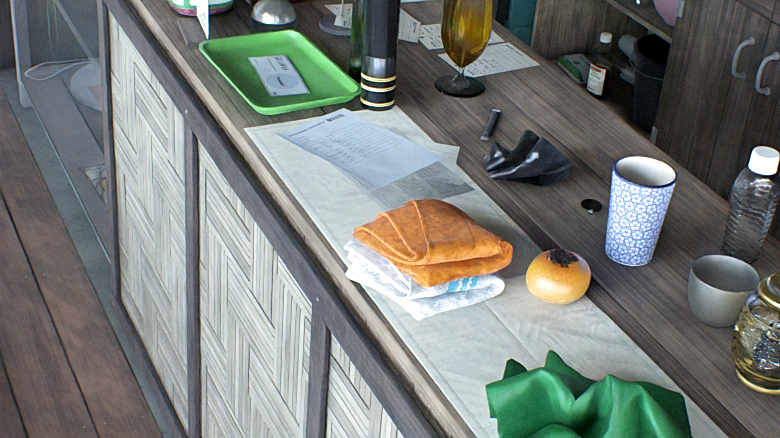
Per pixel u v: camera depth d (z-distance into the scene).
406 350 1.475
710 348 1.522
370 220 1.713
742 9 3.190
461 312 1.547
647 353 1.504
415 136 1.929
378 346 1.528
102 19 2.520
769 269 1.681
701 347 1.522
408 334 1.501
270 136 1.896
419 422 1.412
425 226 1.590
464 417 1.380
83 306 3.036
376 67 1.951
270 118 1.947
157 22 2.227
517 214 1.756
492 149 1.853
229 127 1.939
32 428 2.660
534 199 1.795
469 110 2.020
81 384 2.792
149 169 2.428
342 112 1.977
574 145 1.943
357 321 1.568
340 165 1.828
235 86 1.987
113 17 2.484
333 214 1.719
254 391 2.033
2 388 2.761
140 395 2.775
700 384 1.464
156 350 2.646
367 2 1.913
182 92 2.070
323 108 1.989
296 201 1.743
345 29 2.236
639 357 1.495
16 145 3.676
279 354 1.880
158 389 2.629
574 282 1.559
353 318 1.568
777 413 1.426
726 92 3.300
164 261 2.446
